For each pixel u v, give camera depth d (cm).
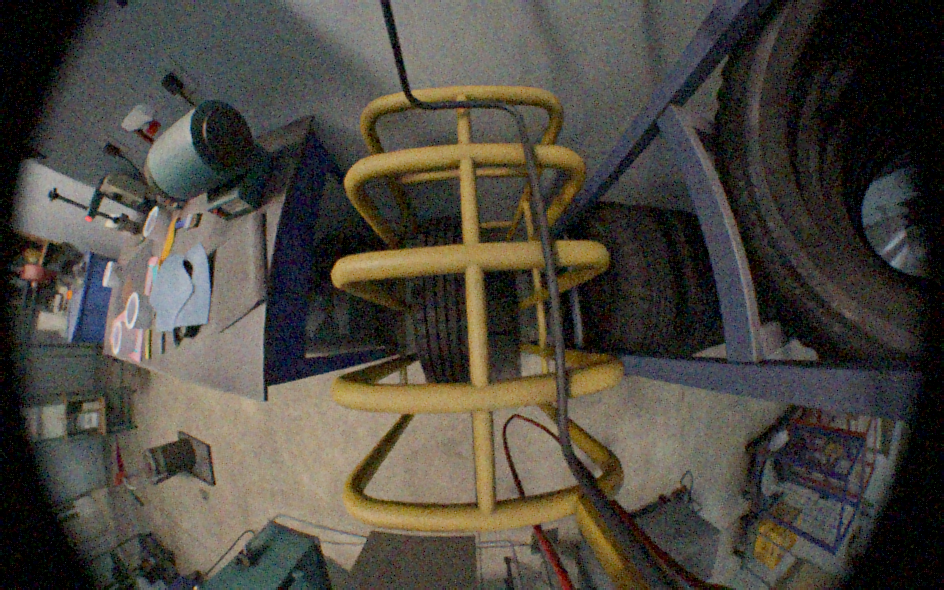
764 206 13.7
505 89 35.4
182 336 24.6
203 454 88.8
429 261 28.0
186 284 27.7
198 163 17.9
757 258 15.5
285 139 36.4
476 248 28.3
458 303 53.7
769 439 73.8
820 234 7.9
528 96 36.0
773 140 11.0
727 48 10.4
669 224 49.4
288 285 36.9
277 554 62.9
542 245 26.5
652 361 30.4
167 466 62.5
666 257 44.0
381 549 17.6
